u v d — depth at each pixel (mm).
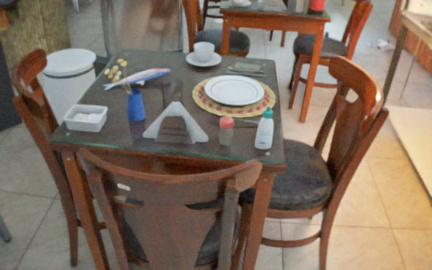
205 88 1203
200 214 848
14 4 2731
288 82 3034
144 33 2734
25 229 1653
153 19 2698
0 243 1570
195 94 1206
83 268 1503
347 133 1299
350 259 1588
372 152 2271
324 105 2743
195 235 913
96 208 1801
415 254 1602
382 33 4323
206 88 1205
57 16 3042
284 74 3159
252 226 1121
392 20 4300
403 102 2849
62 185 1258
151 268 1046
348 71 1295
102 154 982
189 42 2396
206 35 2506
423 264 1552
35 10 2755
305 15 2064
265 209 1070
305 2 2333
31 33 2878
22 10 2762
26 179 1943
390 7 5512
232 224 861
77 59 1867
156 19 2707
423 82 3199
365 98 1192
